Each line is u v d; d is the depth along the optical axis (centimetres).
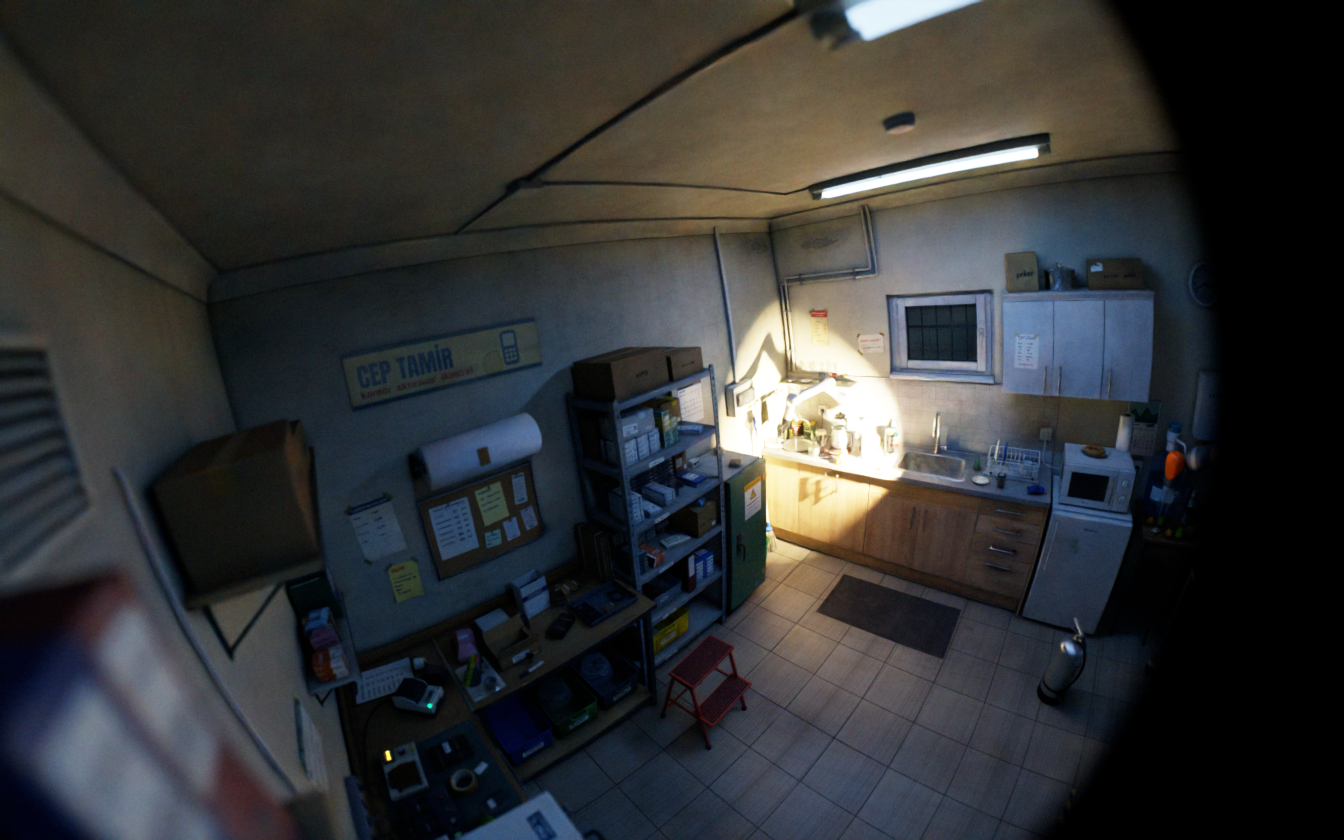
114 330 64.5
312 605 155.5
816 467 289.3
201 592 65.3
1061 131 79.6
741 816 128.5
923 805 91.8
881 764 122.7
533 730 198.6
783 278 332.0
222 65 41.9
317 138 71.5
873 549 251.6
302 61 47.4
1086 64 35.8
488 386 213.4
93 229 56.8
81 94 33.6
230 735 55.5
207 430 116.5
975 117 84.2
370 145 81.2
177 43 34.4
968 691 131.3
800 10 44.2
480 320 209.7
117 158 51.0
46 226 42.3
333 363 178.0
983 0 33.0
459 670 175.9
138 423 68.0
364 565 186.9
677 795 150.0
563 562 240.8
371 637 188.6
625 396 207.2
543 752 183.2
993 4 32.9
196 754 15.8
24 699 7.4
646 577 218.3
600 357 225.6
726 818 130.1
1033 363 155.0
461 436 189.0
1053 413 159.2
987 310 195.4
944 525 201.8
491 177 121.7
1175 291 74.3
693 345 284.2
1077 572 117.4
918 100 78.3
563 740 188.9
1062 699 86.2
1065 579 124.0
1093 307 116.7
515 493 221.7
